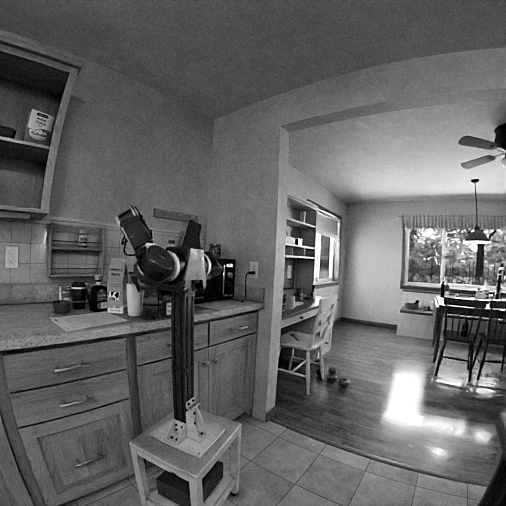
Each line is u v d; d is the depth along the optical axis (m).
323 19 0.938
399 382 2.239
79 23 0.859
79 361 0.810
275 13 0.931
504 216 3.120
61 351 0.758
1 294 0.948
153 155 1.650
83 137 1.249
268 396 1.697
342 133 2.164
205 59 1.294
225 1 0.862
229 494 0.999
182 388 0.880
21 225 1.029
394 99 1.173
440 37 0.860
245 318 1.599
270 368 1.693
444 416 1.550
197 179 1.986
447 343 3.330
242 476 1.135
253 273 1.746
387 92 1.194
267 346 1.687
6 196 0.951
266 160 1.720
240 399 1.597
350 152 2.565
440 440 1.283
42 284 1.134
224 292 1.697
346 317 4.960
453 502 0.766
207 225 2.076
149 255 0.698
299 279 3.357
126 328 0.946
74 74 0.908
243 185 1.845
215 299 1.633
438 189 3.337
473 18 0.665
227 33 1.081
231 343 1.503
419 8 0.731
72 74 0.900
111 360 0.917
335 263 4.739
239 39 1.127
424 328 3.665
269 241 1.695
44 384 0.696
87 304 1.224
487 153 1.925
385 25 0.895
